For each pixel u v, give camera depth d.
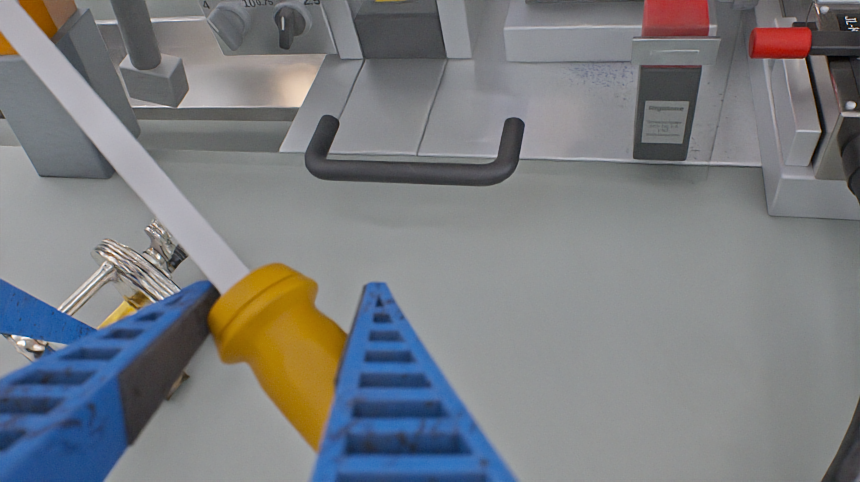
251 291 0.133
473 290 0.350
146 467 0.315
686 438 0.284
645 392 0.300
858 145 0.291
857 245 0.330
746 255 0.337
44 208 0.449
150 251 0.332
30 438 0.081
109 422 0.098
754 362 0.301
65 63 0.156
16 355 0.371
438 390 0.096
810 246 0.334
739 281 0.328
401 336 0.118
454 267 0.362
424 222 0.386
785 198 0.337
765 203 0.356
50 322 0.268
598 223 0.365
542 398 0.306
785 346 0.303
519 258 0.359
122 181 0.453
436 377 0.101
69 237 0.426
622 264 0.346
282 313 0.134
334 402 0.092
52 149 0.440
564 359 0.317
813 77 0.331
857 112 0.286
